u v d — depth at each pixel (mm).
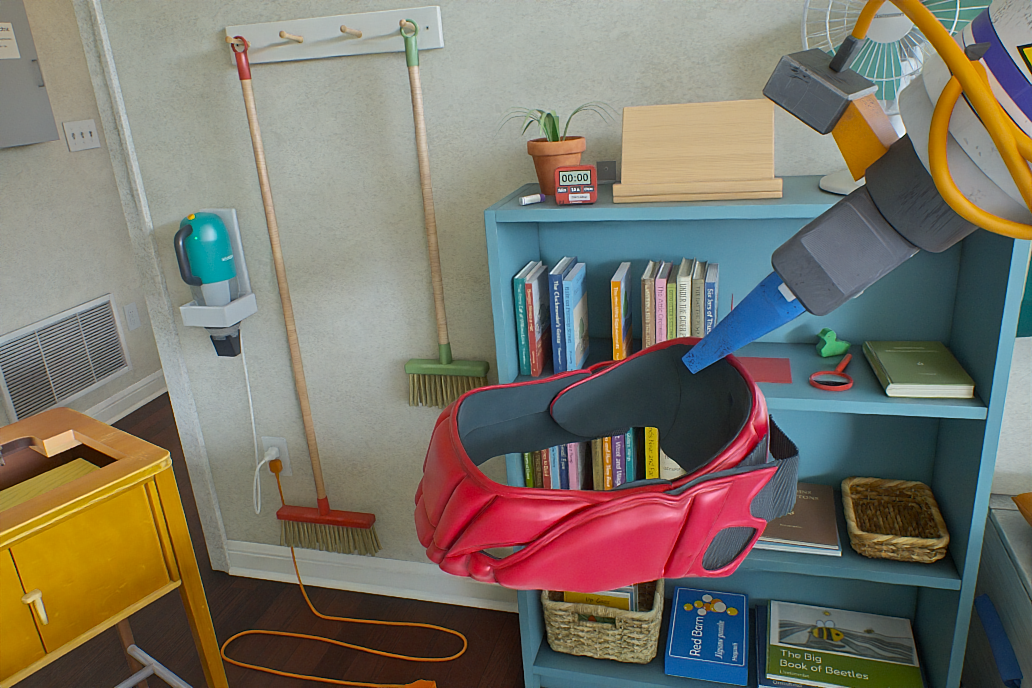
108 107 1849
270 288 1923
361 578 2166
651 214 1297
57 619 1248
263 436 2095
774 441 455
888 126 401
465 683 1820
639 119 1383
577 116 1573
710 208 1267
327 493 2106
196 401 2118
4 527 1167
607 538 408
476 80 1603
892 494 1599
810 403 1339
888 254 380
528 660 1716
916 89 358
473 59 1590
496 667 1861
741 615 1750
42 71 3020
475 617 2034
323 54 1654
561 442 579
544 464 1571
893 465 1625
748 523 430
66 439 1484
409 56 1554
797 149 1483
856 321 1542
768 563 1471
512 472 1553
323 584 2198
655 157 1367
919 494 1579
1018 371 1515
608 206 1324
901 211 377
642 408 565
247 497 2192
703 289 1375
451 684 1820
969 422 1363
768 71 1449
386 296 1841
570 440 580
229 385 2067
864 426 1613
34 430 1498
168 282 2002
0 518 1193
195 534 2503
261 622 2075
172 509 1376
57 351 3112
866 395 1335
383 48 1614
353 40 1626
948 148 338
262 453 2119
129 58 1804
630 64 1511
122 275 3440
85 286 3248
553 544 411
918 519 1543
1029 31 308
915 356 1414
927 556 1417
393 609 2087
